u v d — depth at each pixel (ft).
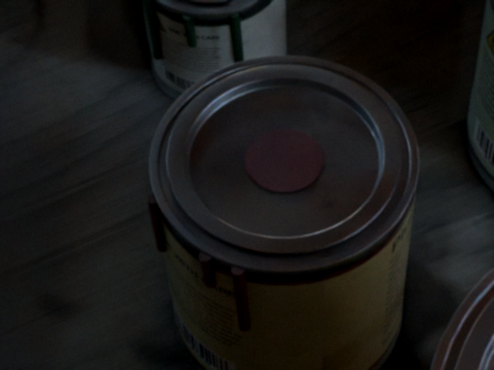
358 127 1.819
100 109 2.351
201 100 1.831
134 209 2.224
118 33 2.457
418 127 2.317
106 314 2.106
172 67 2.282
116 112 2.347
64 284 2.140
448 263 2.152
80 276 2.148
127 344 2.074
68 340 2.080
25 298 2.126
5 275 2.152
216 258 1.690
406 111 2.338
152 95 2.368
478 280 2.132
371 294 1.811
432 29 2.450
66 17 2.482
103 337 2.082
